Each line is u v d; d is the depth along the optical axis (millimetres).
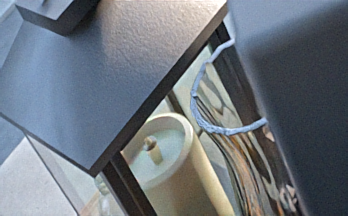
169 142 558
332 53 60
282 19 60
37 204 788
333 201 69
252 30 61
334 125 64
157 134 569
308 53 60
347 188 69
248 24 61
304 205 70
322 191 69
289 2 61
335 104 63
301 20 59
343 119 64
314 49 60
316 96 62
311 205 70
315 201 69
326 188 68
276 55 60
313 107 63
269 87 62
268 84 62
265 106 63
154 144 540
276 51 60
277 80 61
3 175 848
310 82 62
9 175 843
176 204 534
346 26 58
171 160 545
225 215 571
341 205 70
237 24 62
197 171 538
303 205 71
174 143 555
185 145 532
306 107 63
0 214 806
